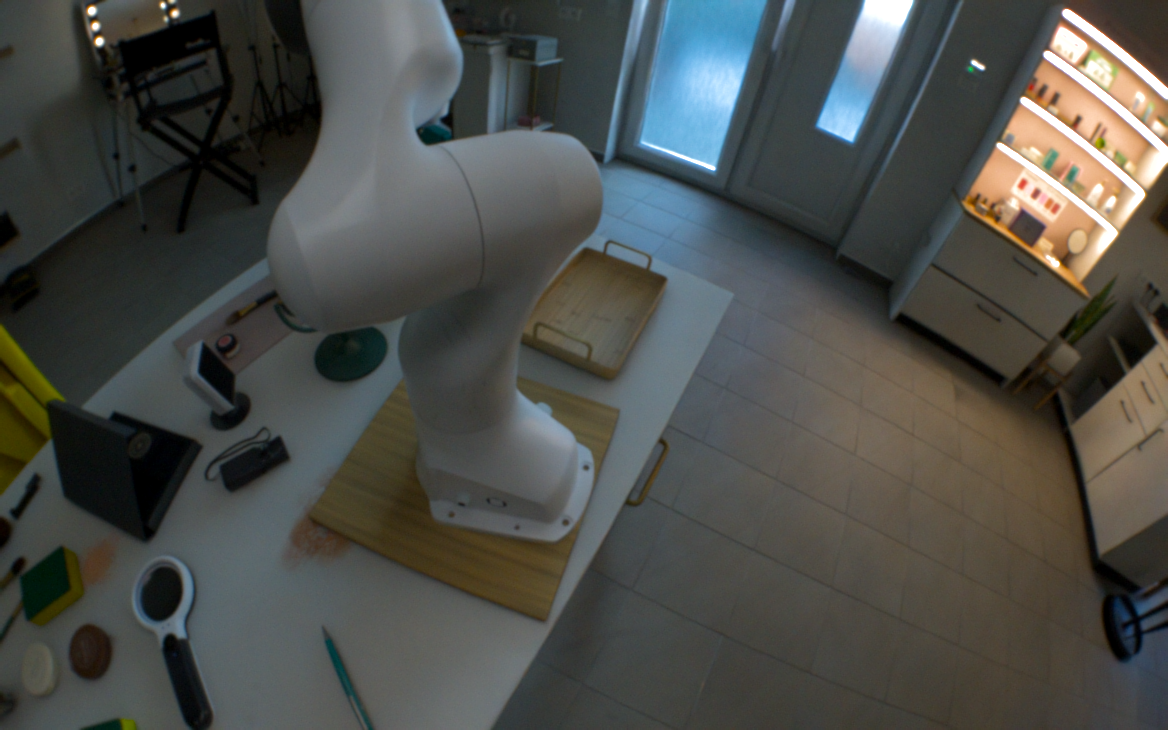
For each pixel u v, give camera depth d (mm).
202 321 639
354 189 226
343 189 224
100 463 372
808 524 1469
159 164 2221
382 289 251
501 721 979
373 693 388
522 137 291
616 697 1060
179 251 1846
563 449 514
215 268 1797
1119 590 1425
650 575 1288
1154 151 1097
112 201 1994
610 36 2307
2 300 1395
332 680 385
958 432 1899
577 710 1026
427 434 439
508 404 441
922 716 1071
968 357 2273
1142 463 1345
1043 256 1715
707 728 1032
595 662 1112
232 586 415
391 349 671
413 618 446
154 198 2163
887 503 1571
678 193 2843
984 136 1686
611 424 635
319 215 219
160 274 1720
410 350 367
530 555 504
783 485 1554
